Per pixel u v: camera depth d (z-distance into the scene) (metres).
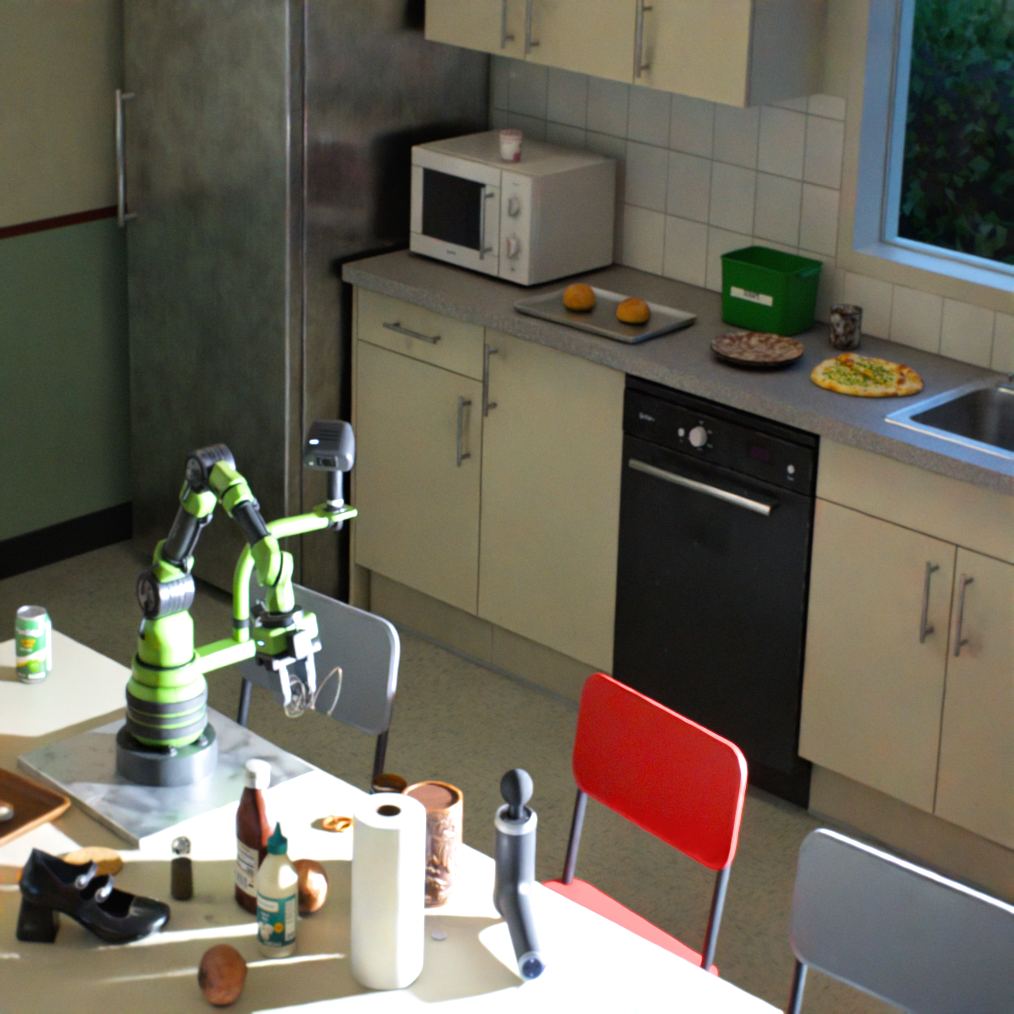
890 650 5.493
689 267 6.448
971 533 5.275
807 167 6.110
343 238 6.538
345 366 6.650
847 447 5.471
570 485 6.116
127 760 4.029
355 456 6.687
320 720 6.214
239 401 6.655
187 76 6.551
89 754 4.122
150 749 4.036
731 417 5.685
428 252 6.565
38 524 7.069
